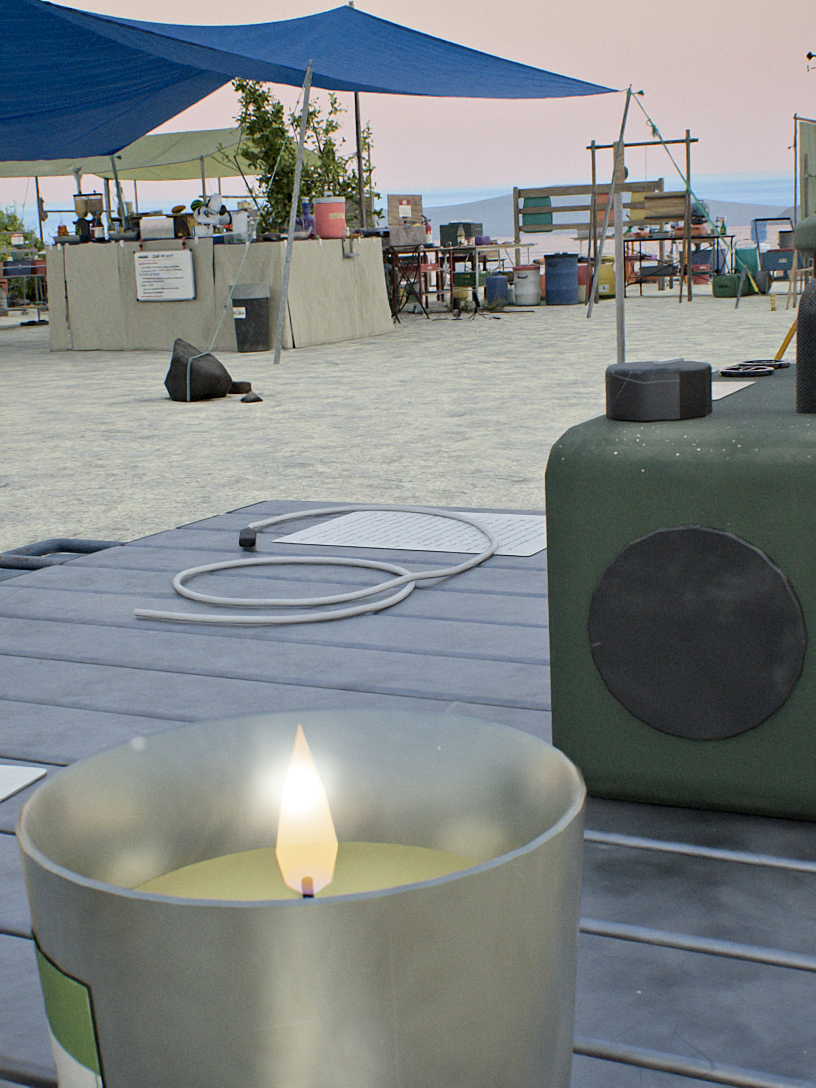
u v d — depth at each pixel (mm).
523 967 263
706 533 475
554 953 272
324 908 242
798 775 480
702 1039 366
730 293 18448
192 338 13277
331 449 6467
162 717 644
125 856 320
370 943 245
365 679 679
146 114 16246
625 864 469
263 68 11459
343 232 13693
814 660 472
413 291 16595
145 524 4883
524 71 15097
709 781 493
